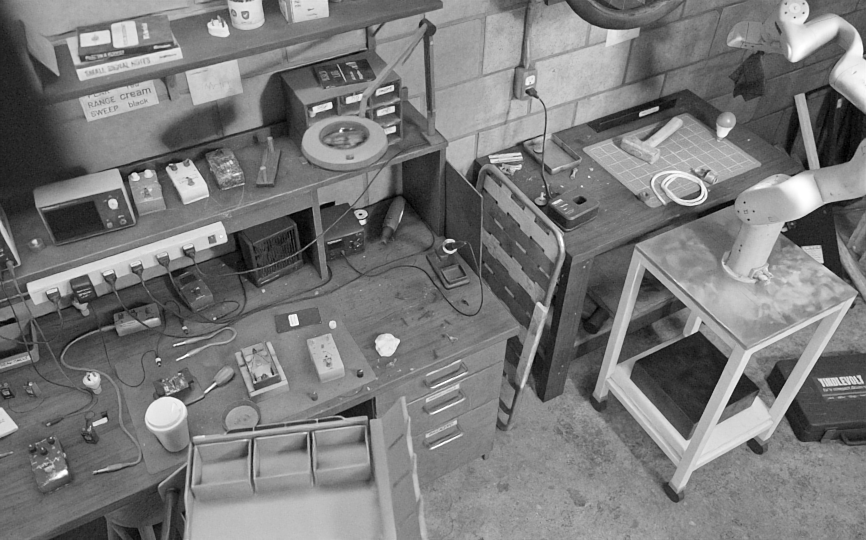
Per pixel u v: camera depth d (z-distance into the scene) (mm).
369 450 1503
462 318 2043
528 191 2378
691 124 2648
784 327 1940
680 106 2738
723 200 2383
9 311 1998
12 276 1618
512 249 2428
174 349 1958
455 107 2317
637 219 2282
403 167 2339
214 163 1884
